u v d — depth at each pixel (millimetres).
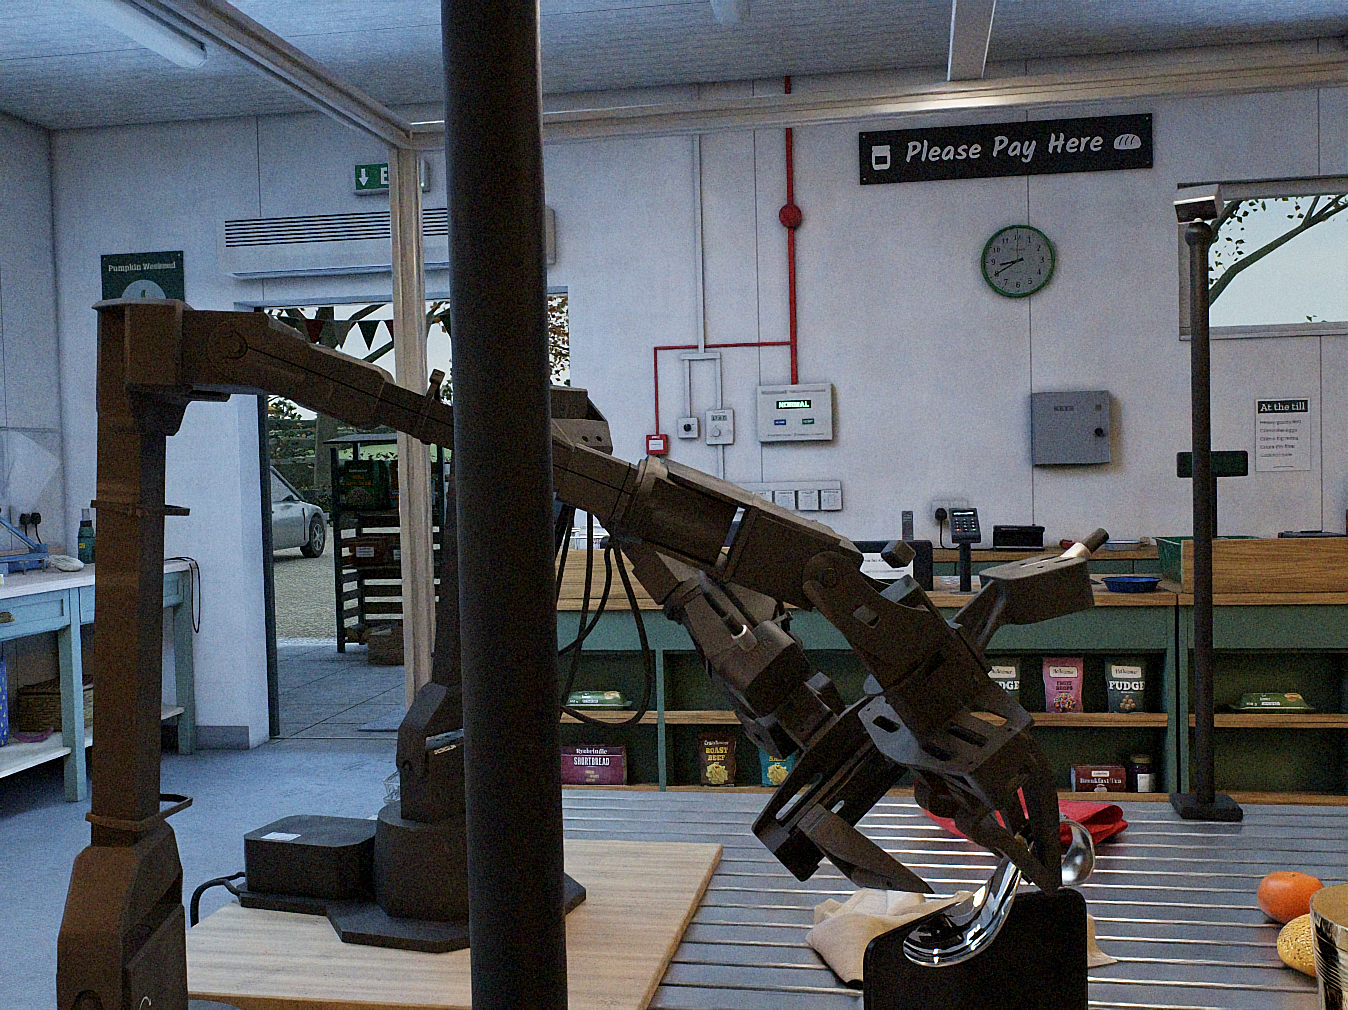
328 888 1085
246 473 6130
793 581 644
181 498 6116
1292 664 3614
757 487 5664
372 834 1116
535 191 235
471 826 238
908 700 664
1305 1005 879
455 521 1047
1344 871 1157
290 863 1097
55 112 5849
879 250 5563
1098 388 5442
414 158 1512
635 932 1015
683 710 3878
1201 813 1332
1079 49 5318
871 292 5575
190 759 5916
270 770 5654
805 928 1058
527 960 235
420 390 1517
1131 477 5434
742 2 4488
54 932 3687
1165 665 3554
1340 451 5301
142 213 6093
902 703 665
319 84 1272
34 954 3519
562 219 5776
